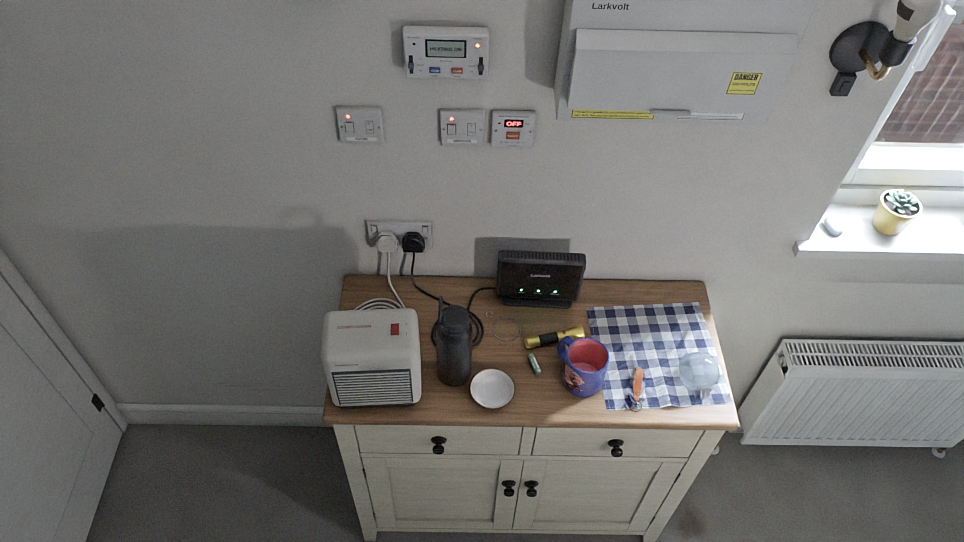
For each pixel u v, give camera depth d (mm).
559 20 1251
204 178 1547
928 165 1701
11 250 1734
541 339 1652
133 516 2202
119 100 1389
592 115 1300
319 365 2132
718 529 2220
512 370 1629
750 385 2208
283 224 1658
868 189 1729
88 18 1253
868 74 1334
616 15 1146
